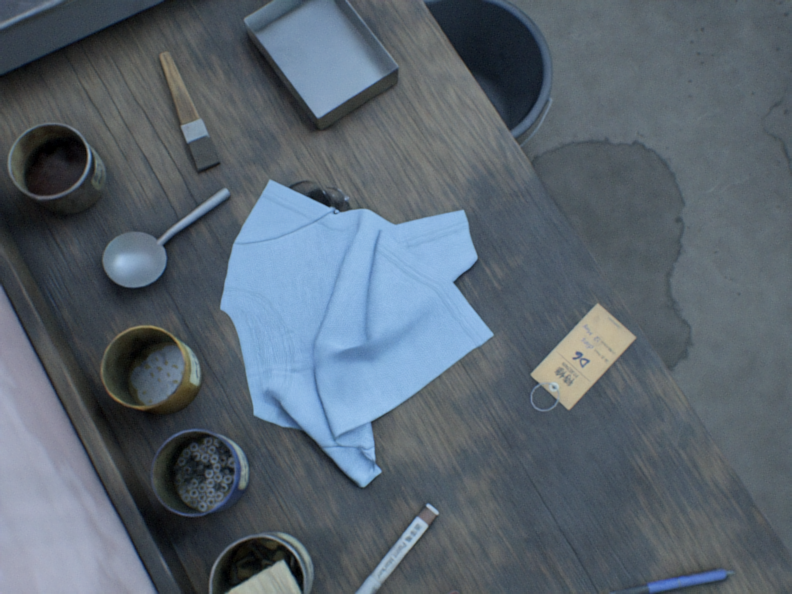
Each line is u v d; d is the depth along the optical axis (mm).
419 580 867
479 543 875
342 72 989
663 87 1930
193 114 968
